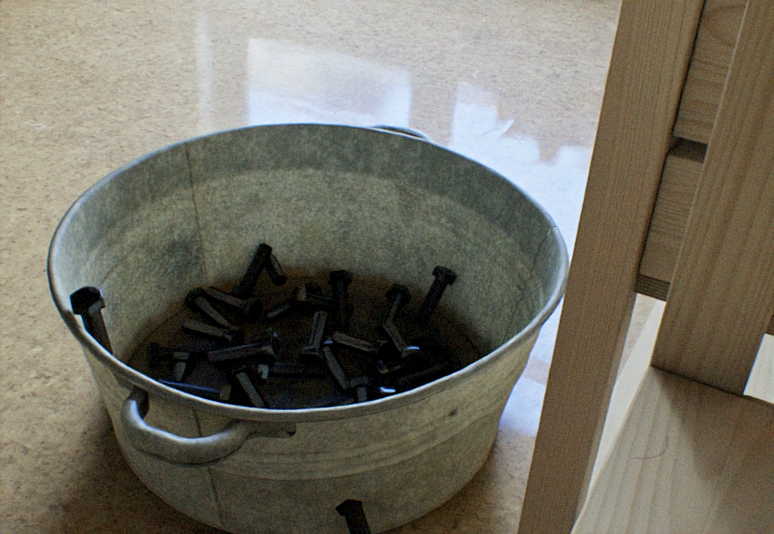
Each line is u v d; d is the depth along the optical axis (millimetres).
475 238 1260
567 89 1960
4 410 1147
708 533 385
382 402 870
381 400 871
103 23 2098
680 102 621
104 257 1165
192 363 1190
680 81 603
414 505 1034
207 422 888
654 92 613
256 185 1312
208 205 1288
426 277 1333
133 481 1071
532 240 1165
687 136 630
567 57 2092
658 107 616
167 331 1271
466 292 1289
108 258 1171
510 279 1214
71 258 1075
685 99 618
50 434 1121
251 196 1314
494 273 1238
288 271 1378
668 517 390
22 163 1606
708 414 441
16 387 1180
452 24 2207
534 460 816
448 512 1061
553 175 1674
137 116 1762
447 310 1325
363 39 2108
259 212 1326
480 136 1775
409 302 1350
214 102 1825
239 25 2132
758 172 397
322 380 1211
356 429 896
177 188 1248
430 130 1783
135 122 1743
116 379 924
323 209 1341
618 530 384
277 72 1947
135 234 1213
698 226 421
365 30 2149
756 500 400
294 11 2216
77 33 2047
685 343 453
